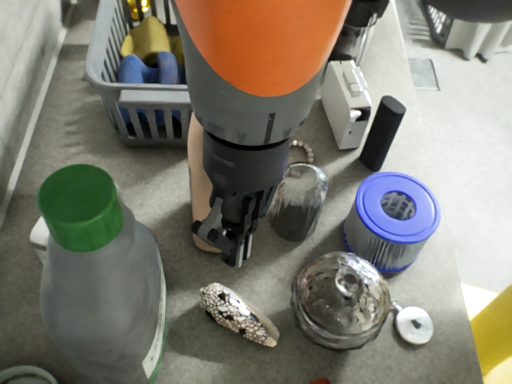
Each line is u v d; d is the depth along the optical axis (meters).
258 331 0.597
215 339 0.618
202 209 0.597
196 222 0.458
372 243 0.646
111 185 0.390
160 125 0.777
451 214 1.838
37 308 0.626
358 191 0.657
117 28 0.811
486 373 1.509
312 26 0.327
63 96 0.827
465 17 0.391
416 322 0.635
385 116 0.693
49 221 0.372
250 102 0.367
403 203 0.683
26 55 0.761
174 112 0.751
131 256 0.432
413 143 0.816
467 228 1.808
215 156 0.430
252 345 0.617
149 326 0.479
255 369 0.601
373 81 0.891
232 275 0.667
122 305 0.419
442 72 2.265
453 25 2.242
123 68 0.785
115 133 0.790
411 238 0.622
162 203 0.723
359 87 0.747
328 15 0.327
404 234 0.625
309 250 0.695
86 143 0.775
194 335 0.619
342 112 0.763
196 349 0.610
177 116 0.754
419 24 2.449
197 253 0.682
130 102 0.644
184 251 0.683
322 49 0.351
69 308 0.410
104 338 0.416
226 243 0.480
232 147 0.416
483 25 2.186
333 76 0.782
